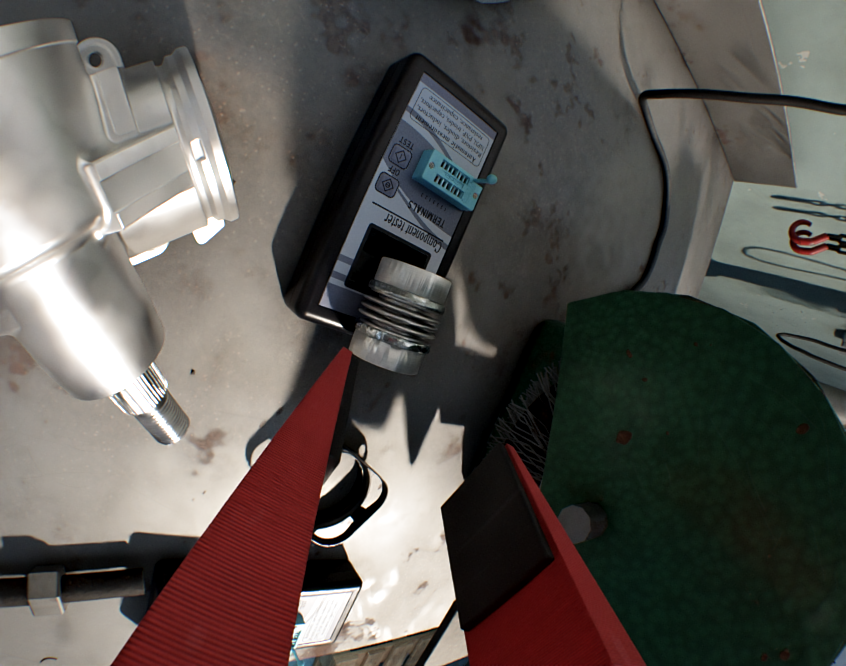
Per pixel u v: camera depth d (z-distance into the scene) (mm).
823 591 74
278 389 196
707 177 404
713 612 95
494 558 62
